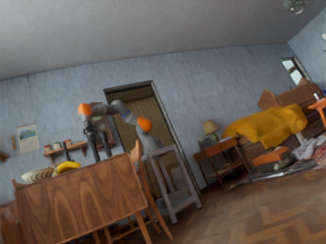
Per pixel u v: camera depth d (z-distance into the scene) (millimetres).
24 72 2520
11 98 2372
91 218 1113
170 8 2585
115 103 2067
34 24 1939
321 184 1076
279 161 1861
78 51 2640
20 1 1613
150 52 3365
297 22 4370
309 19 4432
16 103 2370
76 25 2222
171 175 4273
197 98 3360
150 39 3043
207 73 3691
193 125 3105
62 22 2093
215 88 3595
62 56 2590
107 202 1180
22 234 1503
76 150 2397
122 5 2235
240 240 920
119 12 2316
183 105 3205
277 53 4887
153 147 2109
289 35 4945
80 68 2883
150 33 2912
